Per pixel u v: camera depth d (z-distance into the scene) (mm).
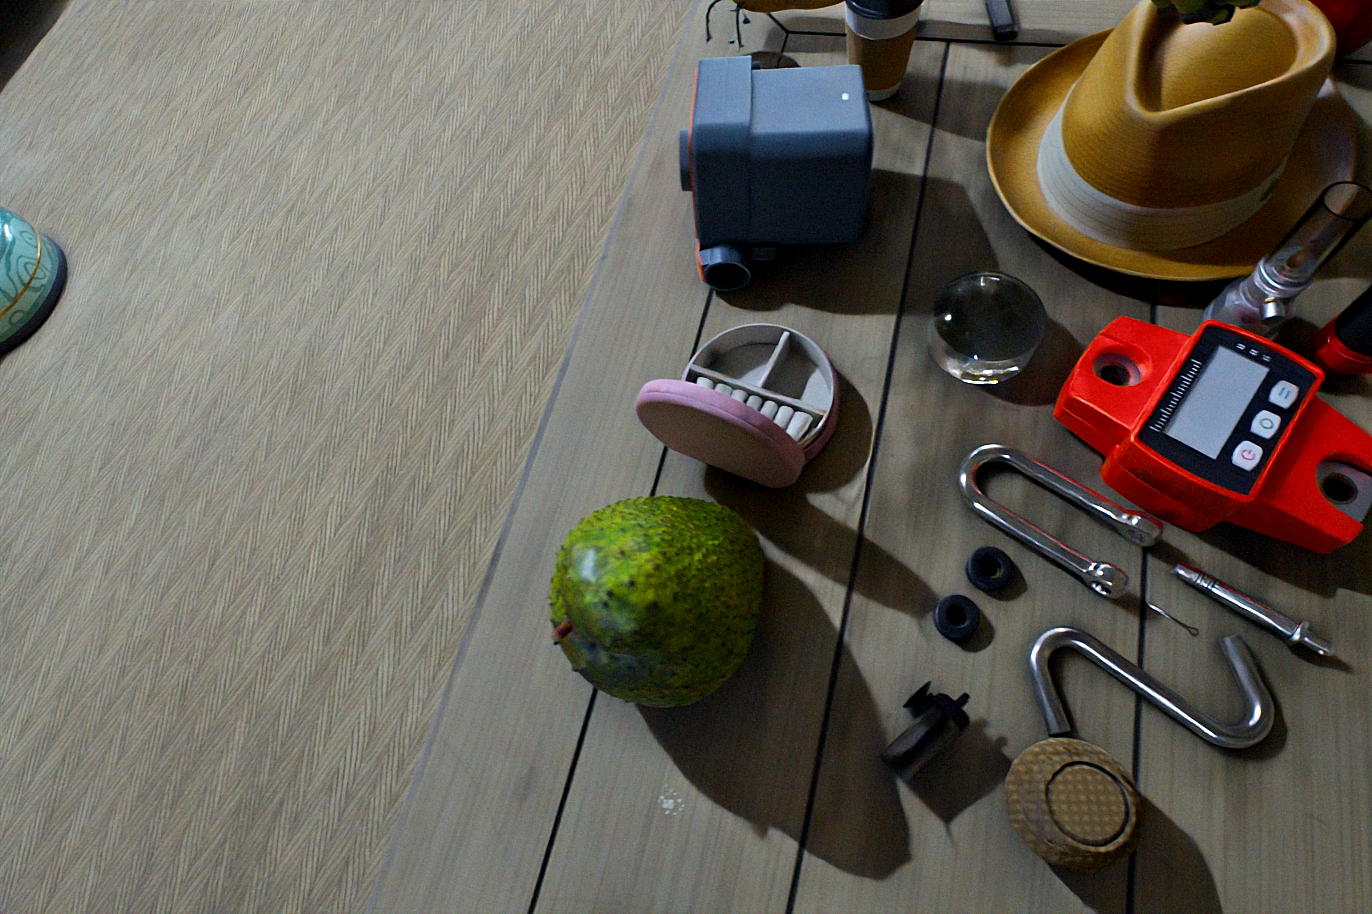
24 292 1840
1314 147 616
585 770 512
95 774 1401
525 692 539
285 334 1761
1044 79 682
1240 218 591
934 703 466
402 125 1989
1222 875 435
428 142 1947
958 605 510
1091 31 706
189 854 1316
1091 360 526
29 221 2068
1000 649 503
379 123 2006
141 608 1528
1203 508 484
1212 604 494
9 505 1685
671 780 501
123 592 1550
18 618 1563
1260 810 445
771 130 558
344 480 1576
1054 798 416
